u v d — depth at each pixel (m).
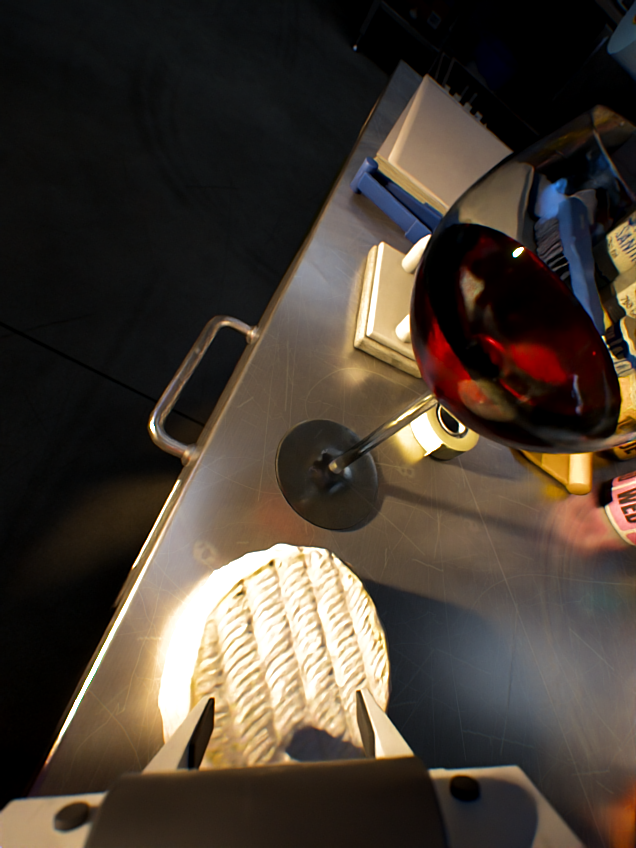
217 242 1.494
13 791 0.747
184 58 1.833
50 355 1.074
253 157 1.781
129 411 1.111
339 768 0.079
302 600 0.212
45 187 1.261
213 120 1.756
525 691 0.300
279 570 0.213
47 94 1.405
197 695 0.175
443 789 0.092
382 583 0.281
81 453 1.017
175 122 1.643
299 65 2.285
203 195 1.555
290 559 0.217
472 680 0.283
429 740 0.253
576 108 2.653
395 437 0.340
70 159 1.344
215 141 1.708
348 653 0.212
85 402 1.068
